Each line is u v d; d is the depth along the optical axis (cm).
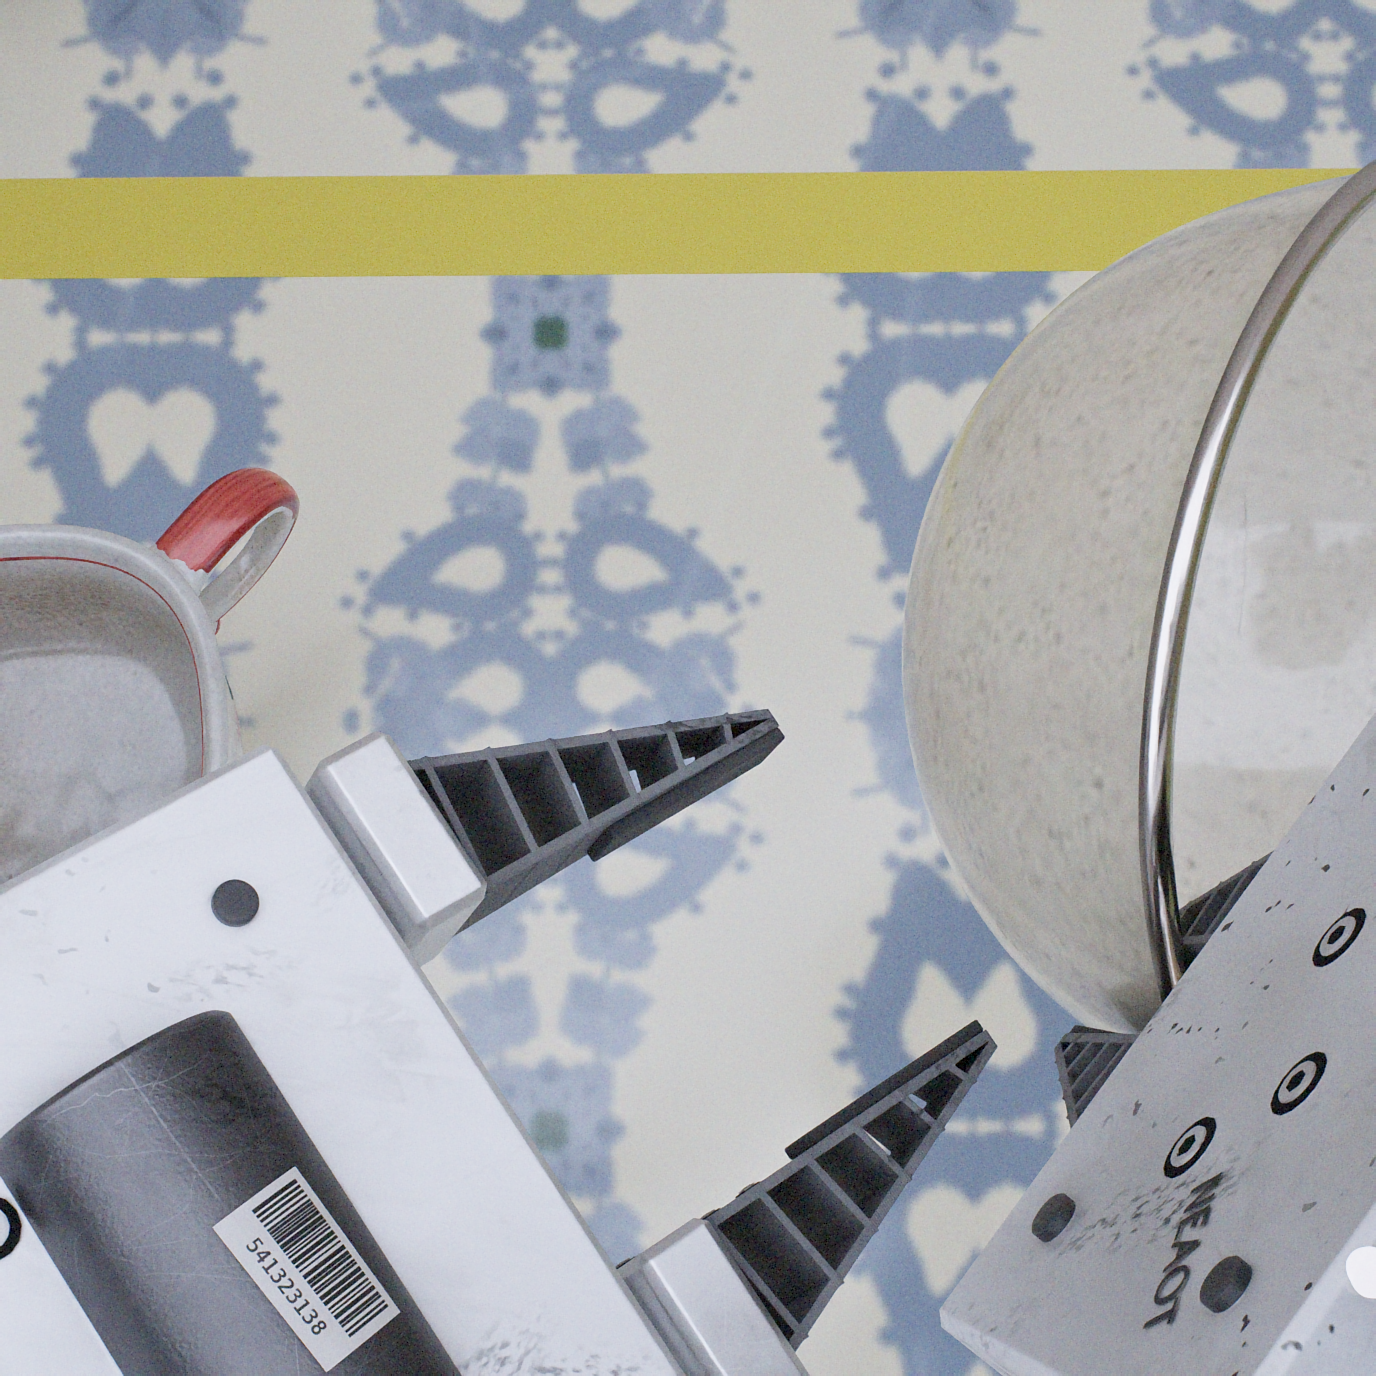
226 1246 35.3
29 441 74.3
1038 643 42.1
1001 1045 70.6
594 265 75.3
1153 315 42.8
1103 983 43.5
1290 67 76.4
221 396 74.5
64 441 74.3
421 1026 38.7
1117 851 41.5
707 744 44.1
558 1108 70.3
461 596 73.3
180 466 74.1
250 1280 35.3
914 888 71.5
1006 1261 35.5
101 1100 35.6
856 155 75.9
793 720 72.5
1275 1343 28.3
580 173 75.9
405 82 76.5
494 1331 37.5
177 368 74.7
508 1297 37.7
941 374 74.6
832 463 74.0
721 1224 41.9
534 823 43.3
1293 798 53.4
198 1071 36.1
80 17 77.0
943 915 71.4
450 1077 38.6
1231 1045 34.2
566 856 42.6
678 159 75.9
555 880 71.6
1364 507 53.1
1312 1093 31.5
